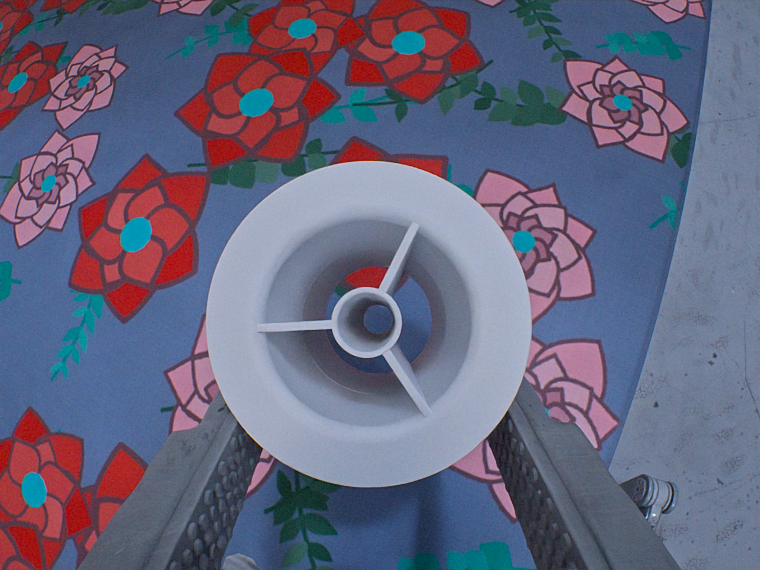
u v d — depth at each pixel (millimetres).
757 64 1105
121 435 233
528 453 81
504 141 272
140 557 54
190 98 303
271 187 274
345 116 286
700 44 289
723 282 920
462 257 94
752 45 1128
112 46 332
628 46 291
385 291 94
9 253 278
